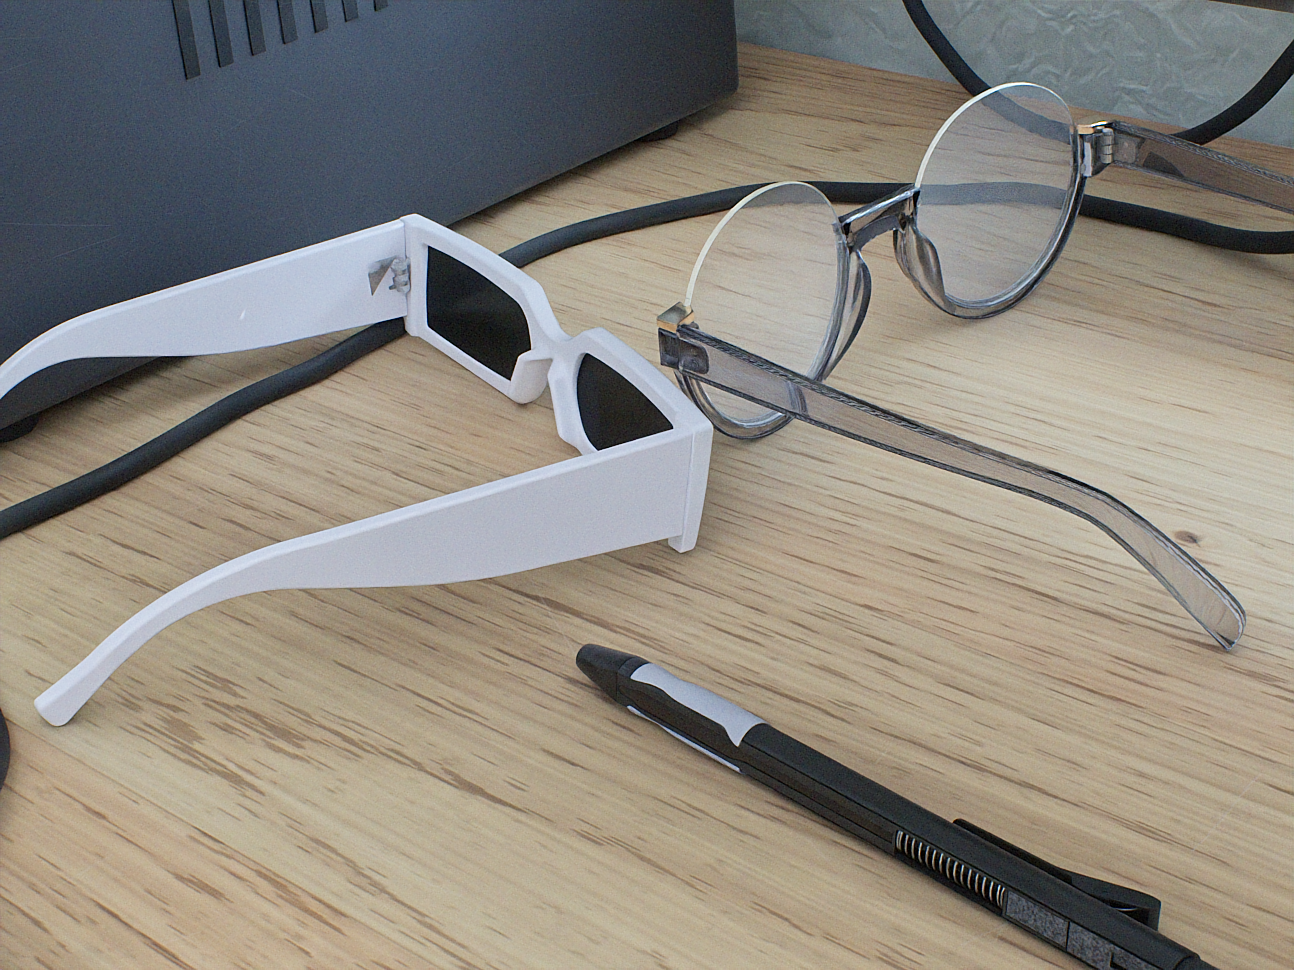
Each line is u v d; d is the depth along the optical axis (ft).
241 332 1.793
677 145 2.230
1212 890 1.189
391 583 1.430
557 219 2.084
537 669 1.425
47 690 1.406
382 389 1.797
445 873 1.252
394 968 1.185
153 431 1.763
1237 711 1.328
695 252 1.991
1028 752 1.308
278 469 1.691
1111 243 1.938
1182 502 1.545
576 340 1.648
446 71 1.985
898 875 1.220
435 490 1.643
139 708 1.421
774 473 1.626
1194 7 2.182
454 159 2.019
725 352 1.508
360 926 1.217
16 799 1.345
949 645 1.413
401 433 1.727
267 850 1.282
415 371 1.822
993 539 1.521
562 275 1.970
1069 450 1.622
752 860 1.241
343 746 1.367
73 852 1.295
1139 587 1.454
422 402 1.771
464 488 1.642
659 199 2.108
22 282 1.718
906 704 1.360
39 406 1.760
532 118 2.079
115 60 1.728
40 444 1.759
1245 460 1.589
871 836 1.232
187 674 1.451
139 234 1.786
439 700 1.403
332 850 1.278
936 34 2.267
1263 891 1.185
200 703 1.421
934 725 1.339
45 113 1.694
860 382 1.743
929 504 1.569
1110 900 1.156
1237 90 2.186
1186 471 1.582
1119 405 1.677
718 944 1.182
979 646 1.409
